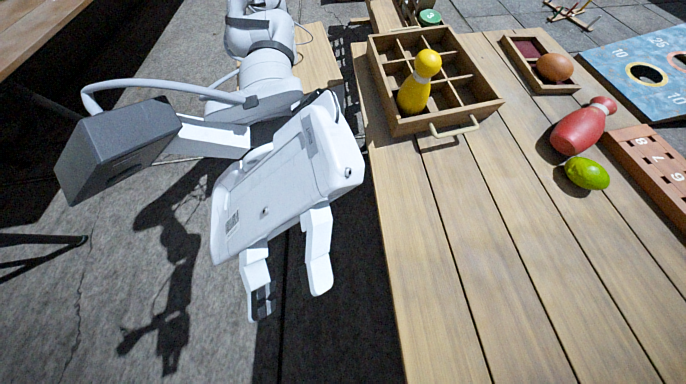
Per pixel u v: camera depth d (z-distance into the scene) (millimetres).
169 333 747
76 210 965
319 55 880
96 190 151
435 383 291
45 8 791
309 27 991
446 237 397
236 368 704
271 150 215
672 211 412
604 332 324
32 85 1229
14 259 857
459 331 321
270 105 219
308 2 2034
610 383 295
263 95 207
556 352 311
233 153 212
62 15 767
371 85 604
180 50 1602
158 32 1722
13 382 678
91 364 702
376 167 466
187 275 840
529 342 316
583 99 590
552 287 353
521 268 367
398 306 336
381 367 713
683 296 351
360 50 690
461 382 292
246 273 194
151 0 1996
